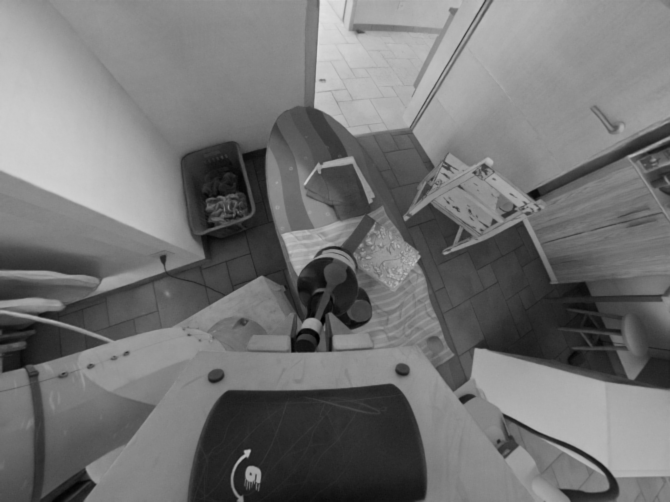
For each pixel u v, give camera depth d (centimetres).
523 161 103.5
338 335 10.8
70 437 12.9
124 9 51.5
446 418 5.7
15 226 40.3
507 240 167.2
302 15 73.8
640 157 100.1
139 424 17.4
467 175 83.6
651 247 96.5
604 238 117.5
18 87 33.3
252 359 8.2
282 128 66.8
